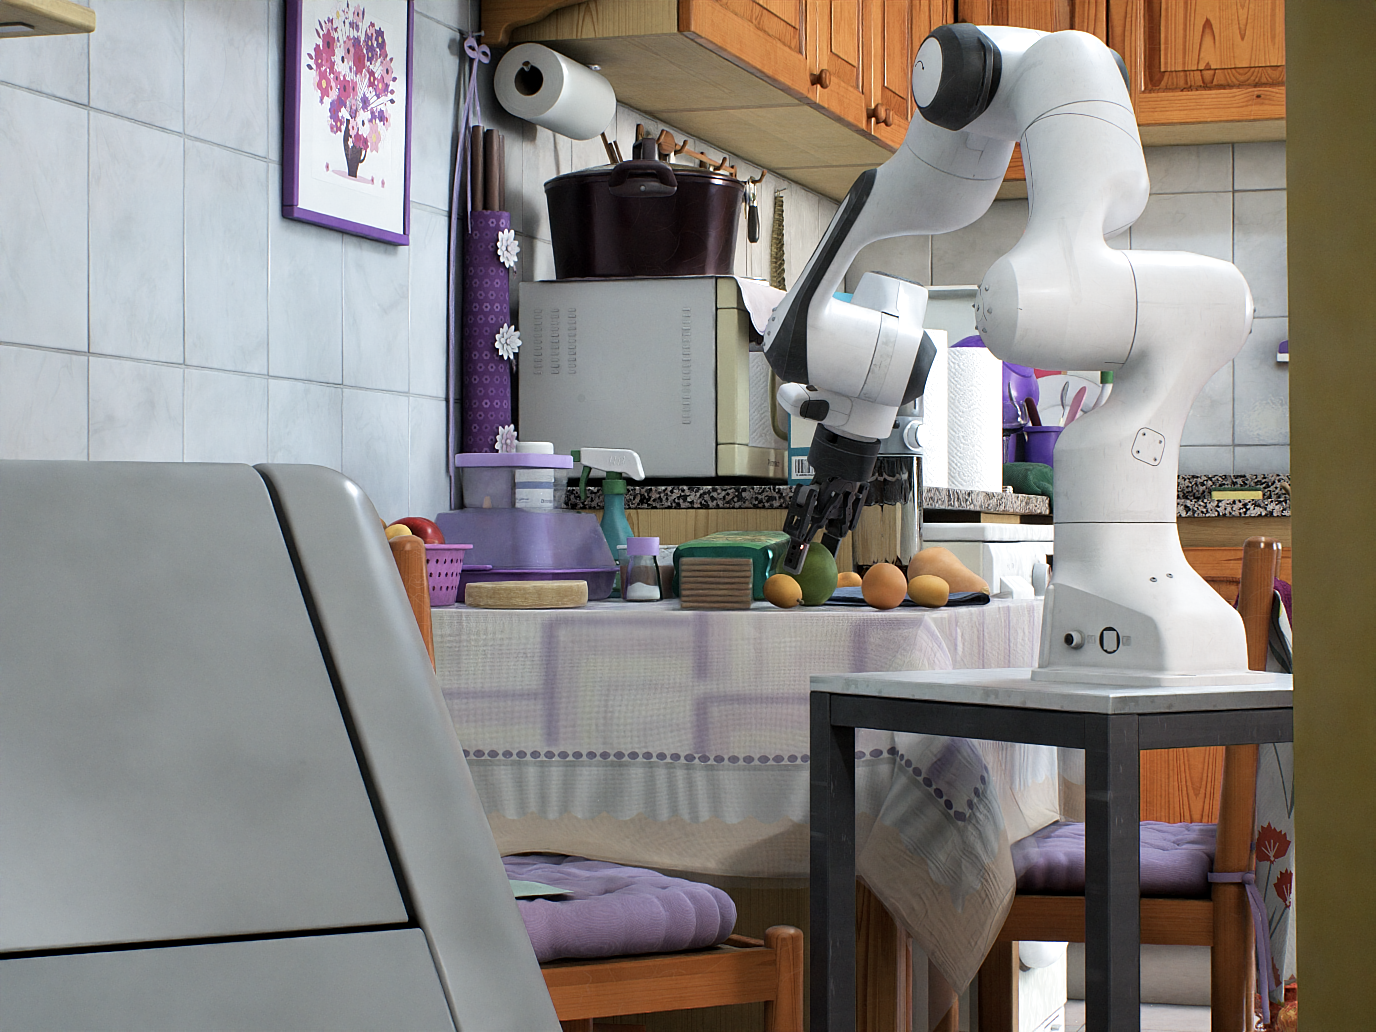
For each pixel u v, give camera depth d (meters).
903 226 2.877
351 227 3.387
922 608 3.084
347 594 0.884
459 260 3.755
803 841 2.879
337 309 3.387
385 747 0.846
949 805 2.791
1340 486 0.945
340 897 0.801
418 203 3.627
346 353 3.412
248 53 3.164
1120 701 2.247
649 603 3.351
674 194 3.772
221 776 0.815
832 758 2.574
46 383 2.746
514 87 3.826
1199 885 3.031
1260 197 5.456
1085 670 2.457
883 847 2.795
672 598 3.633
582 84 3.874
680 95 4.306
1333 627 0.948
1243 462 5.462
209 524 0.882
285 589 0.875
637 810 2.949
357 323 3.443
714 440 3.760
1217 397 5.478
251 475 0.906
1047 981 4.062
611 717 2.955
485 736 2.998
